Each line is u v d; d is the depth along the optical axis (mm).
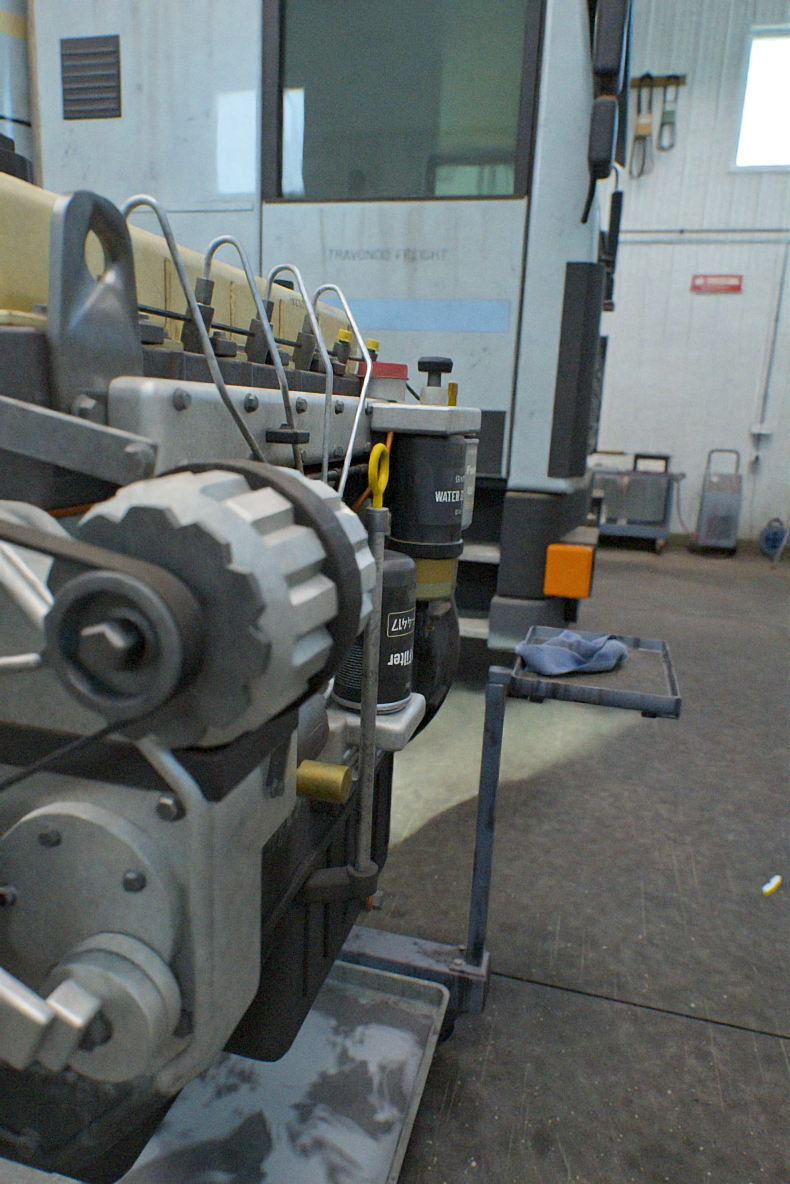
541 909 2043
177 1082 489
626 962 1859
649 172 7428
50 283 474
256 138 2720
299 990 966
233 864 462
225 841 448
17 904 474
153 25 2731
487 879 1485
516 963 1837
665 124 7360
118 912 455
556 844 2358
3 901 468
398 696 901
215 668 390
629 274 7752
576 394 2609
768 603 5739
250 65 2674
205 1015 465
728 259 7505
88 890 457
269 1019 928
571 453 2654
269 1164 1170
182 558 383
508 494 2749
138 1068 435
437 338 2699
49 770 462
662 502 8106
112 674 381
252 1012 929
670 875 2225
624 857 2306
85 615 378
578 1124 1426
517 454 2709
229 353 713
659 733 3239
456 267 2635
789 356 7522
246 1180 1145
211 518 392
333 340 1104
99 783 457
